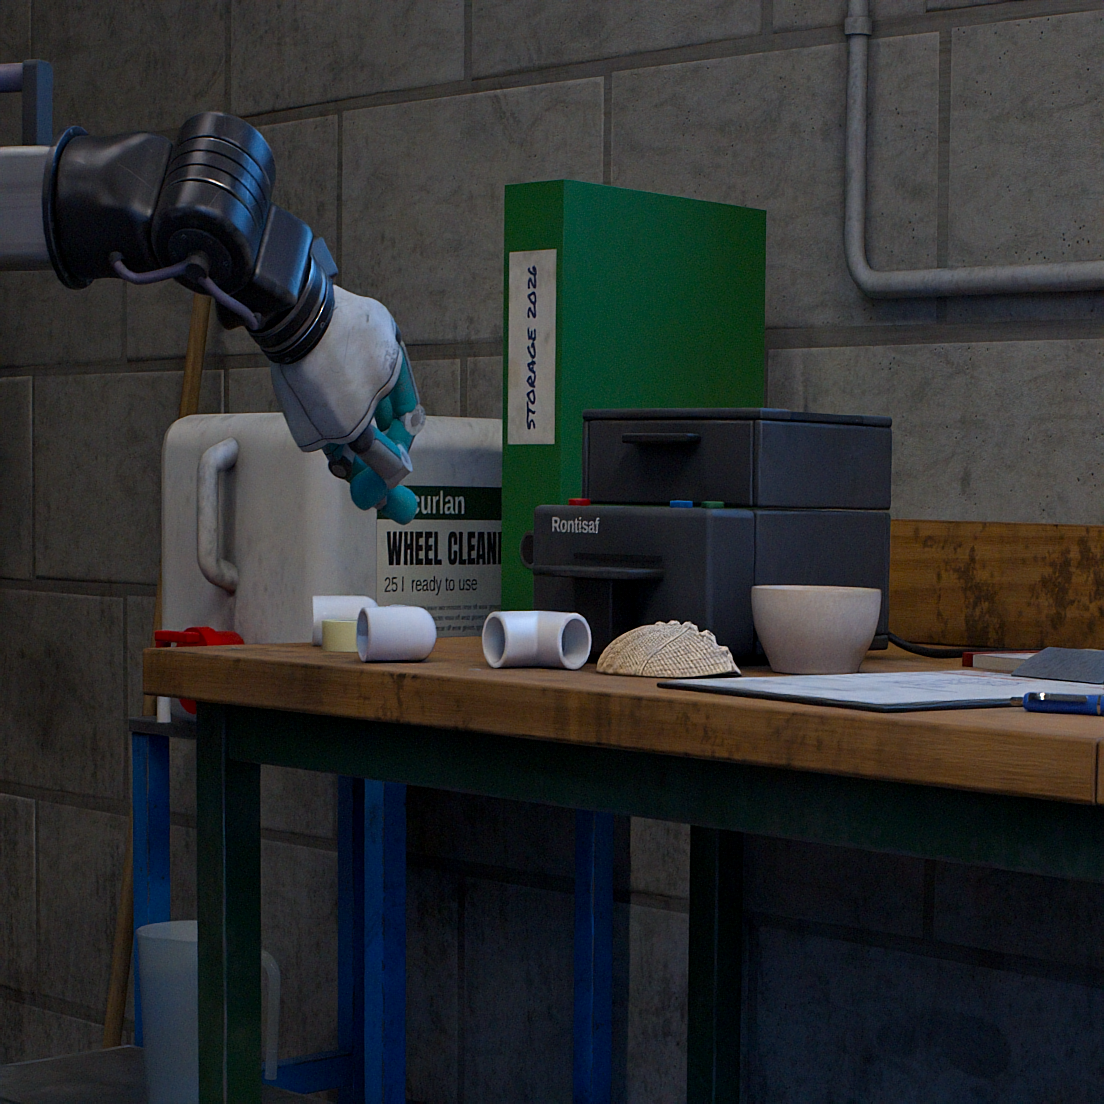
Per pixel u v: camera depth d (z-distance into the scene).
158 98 3.234
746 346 2.457
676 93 2.606
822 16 2.465
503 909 2.871
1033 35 2.295
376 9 2.925
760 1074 2.615
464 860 2.915
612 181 2.678
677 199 2.366
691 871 2.574
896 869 2.472
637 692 1.722
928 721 1.543
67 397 3.420
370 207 2.954
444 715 1.848
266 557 2.541
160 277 1.648
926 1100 2.466
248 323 1.674
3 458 3.542
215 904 2.127
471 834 2.901
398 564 2.551
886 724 1.562
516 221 2.293
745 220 2.441
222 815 2.113
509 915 2.865
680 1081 2.695
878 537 2.130
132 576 3.337
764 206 2.534
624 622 2.007
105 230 1.646
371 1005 2.506
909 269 2.413
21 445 3.507
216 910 2.127
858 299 2.458
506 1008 2.879
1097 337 2.271
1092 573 2.263
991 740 1.507
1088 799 1.462
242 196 1.632
